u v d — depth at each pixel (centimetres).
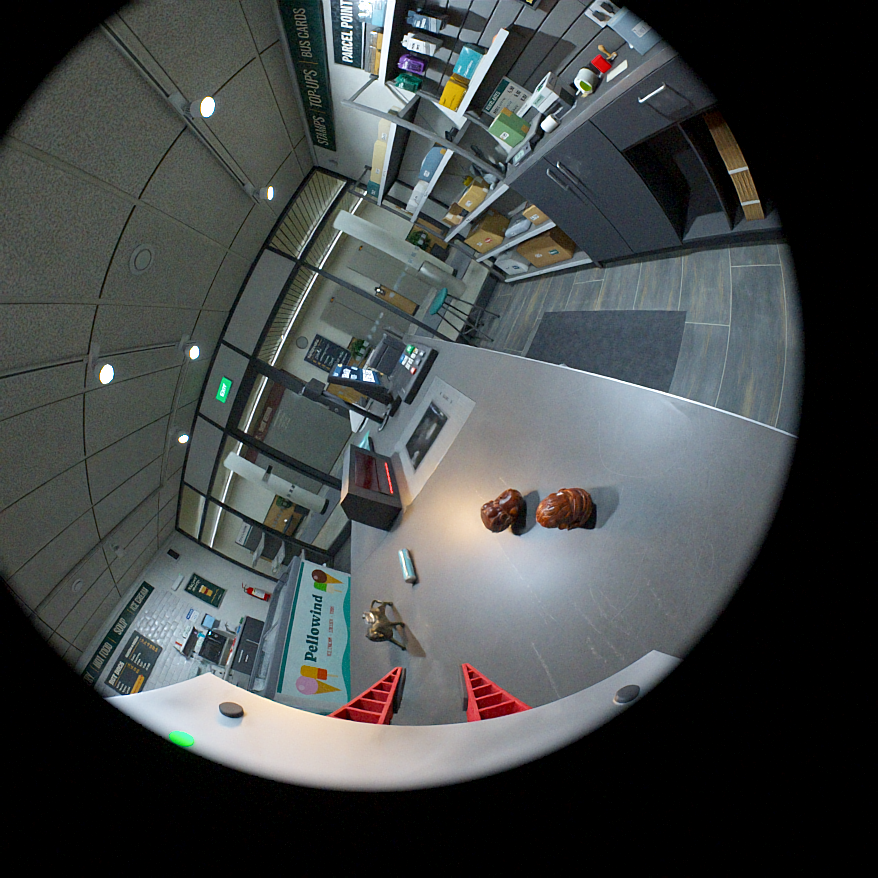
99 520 111.5
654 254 76.8
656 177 46.2
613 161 51.5
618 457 17.3
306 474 300.8
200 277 183.6
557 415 29.1
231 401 286.0
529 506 25.5
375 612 31.2
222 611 218.5
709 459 7.0
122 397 135.4
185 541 300.1
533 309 189.8
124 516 153.9
